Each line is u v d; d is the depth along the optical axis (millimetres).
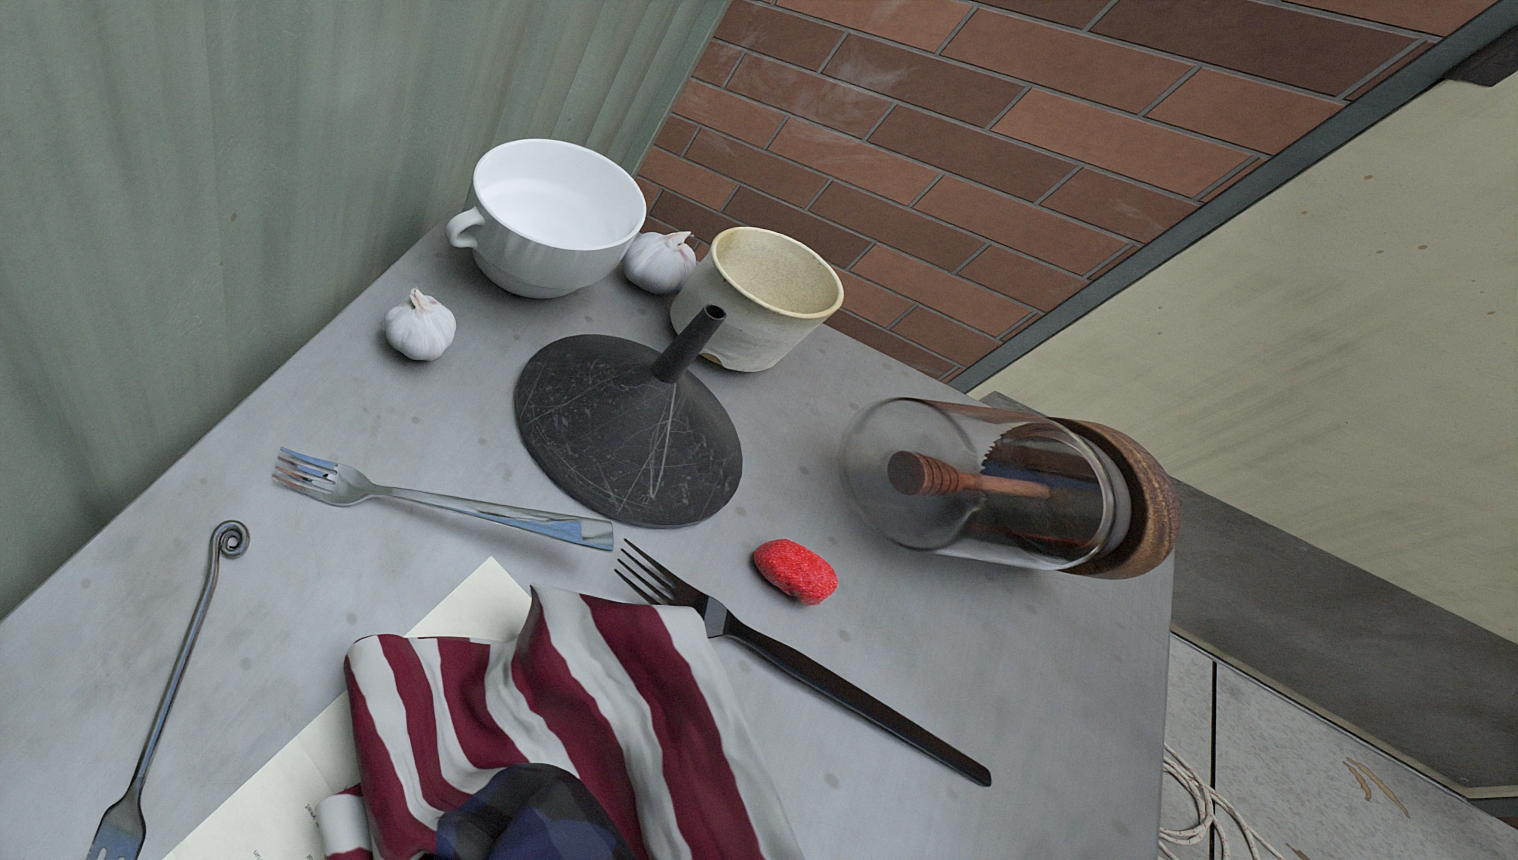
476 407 460
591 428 412
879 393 463
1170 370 1062
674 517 397
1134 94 935
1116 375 1112
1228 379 1021
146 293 382
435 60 543
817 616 370
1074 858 302
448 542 400
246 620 373
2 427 386
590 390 421
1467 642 993
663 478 396
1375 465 963
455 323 477
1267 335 968
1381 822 1078
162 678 355
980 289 1182
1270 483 1051
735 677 351
